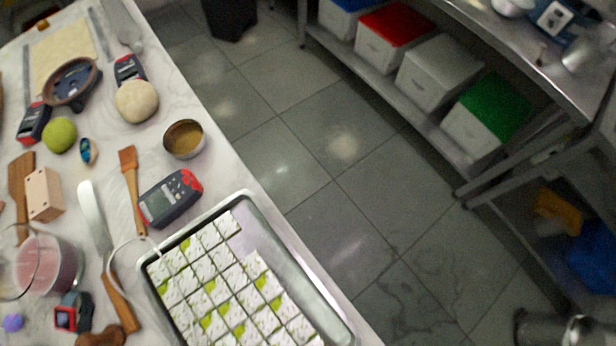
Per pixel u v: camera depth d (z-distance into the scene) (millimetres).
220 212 421
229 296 366
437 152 1510
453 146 1275
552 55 703
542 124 1225
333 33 1569
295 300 384
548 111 1117
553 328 887
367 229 1300
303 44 1838
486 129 1069
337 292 396
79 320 340
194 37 1841
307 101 1613
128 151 467
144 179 456
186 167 470
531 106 1125
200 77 1666
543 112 1144
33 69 568
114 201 435
